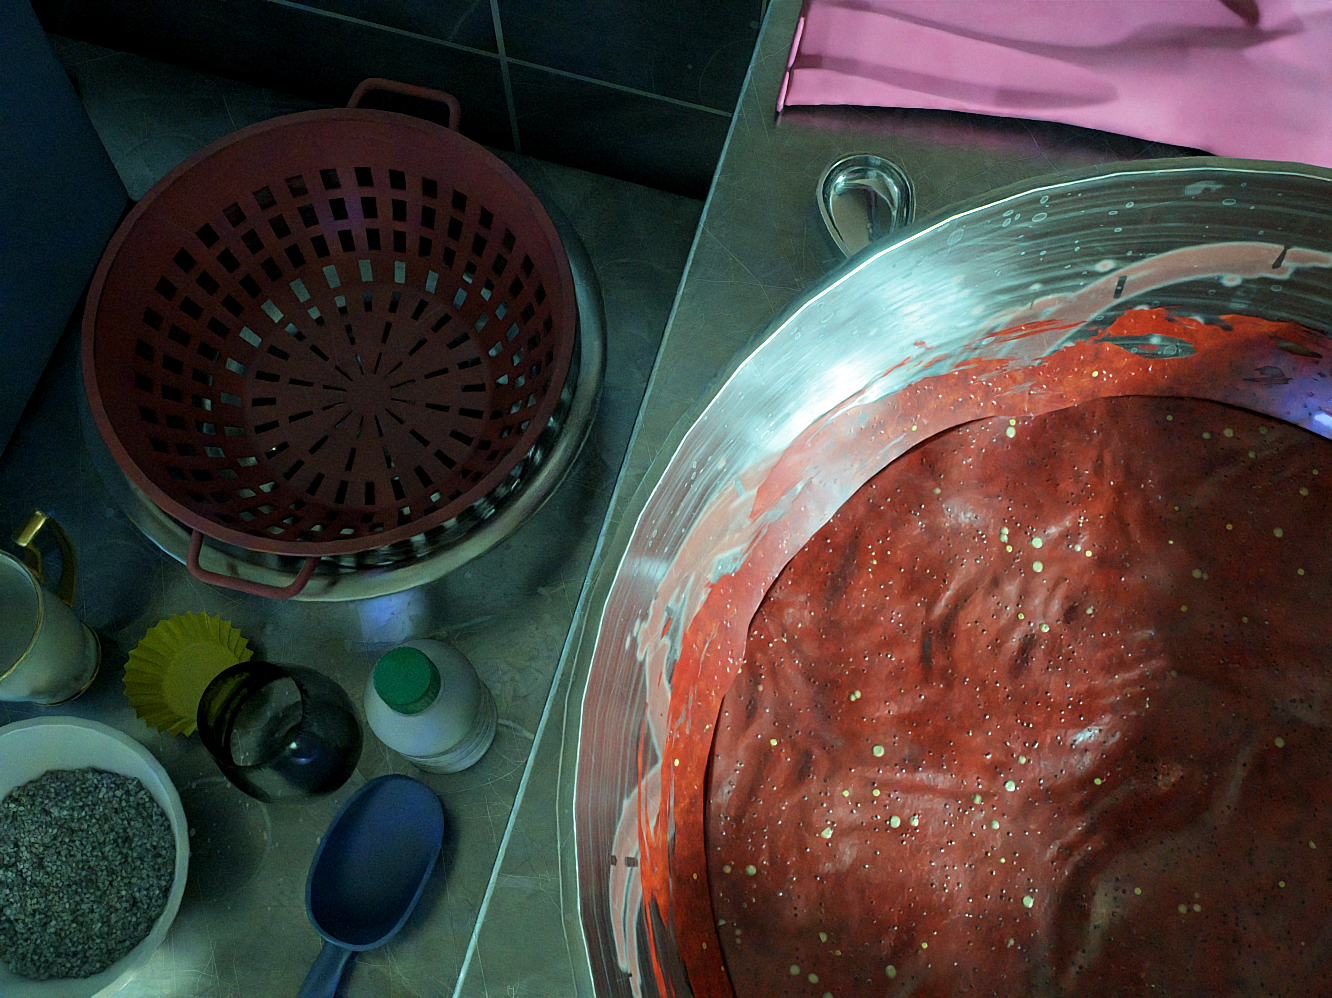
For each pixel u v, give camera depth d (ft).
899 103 1.858
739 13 2.628
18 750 2.650
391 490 2.928
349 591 2.579
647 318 3.130
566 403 2.772
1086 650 1.504
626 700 1.312
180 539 2.610
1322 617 1.518
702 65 2.815
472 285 3.011
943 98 1.847
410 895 2.684
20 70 2.614
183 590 2.915
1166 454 1.579
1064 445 1.581
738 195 1.851
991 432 1.586
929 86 1.862
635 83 2.941
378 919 2.683
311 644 2.879
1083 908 1.416
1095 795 1.453
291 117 2.776
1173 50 1.864
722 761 1.452
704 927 1.389
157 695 2.819
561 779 1.161
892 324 1.440
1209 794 1.454
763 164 1.866
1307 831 1.443
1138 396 1.599
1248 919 1.414
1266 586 1.529
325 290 3.074
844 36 1.893
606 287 3.155
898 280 1.380
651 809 1.361
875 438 1.541
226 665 2.862
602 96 3.024
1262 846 1.437
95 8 3.289
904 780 1.449
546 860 1.568
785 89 1.870
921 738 1.471
